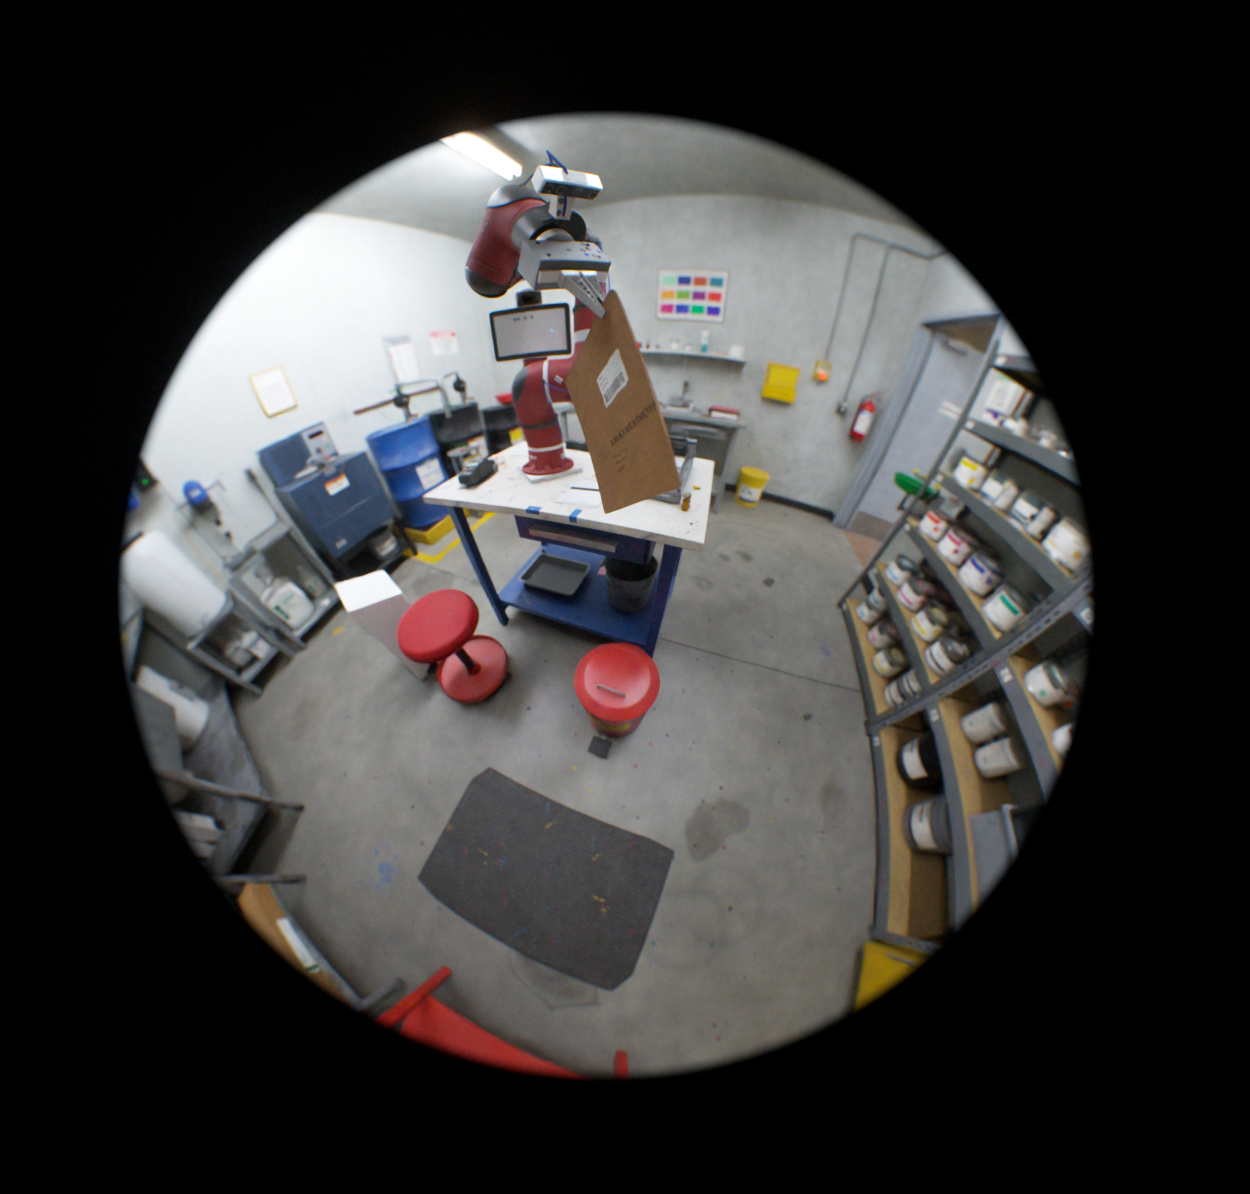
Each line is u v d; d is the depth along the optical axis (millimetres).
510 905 619
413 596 1715
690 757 1027
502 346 622
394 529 2222
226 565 903
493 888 656
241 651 1004
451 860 708
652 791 937
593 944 537
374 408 1652
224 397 627
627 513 722
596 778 979
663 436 291
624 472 394
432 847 734
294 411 1083
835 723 1057
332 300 904
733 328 1687
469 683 1185
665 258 1407
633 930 571
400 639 853
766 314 1494
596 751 1025
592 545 780
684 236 1220
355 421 1549
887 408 1473
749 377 1947
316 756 894
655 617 969
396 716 1113
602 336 284
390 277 1146
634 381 285
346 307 1020
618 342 269
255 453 920
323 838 645
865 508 2103
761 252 1130
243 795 458
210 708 725
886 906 415
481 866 708
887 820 641
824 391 1737
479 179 677
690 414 1915
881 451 1714
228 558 946
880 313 1057
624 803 907
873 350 1290
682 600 1670
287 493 1009
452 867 690
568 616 1334
